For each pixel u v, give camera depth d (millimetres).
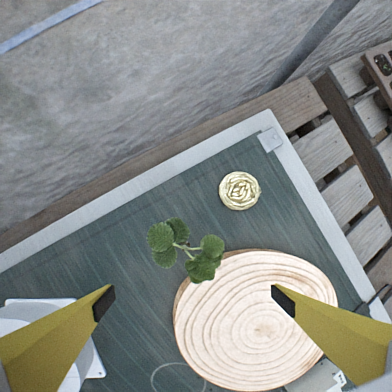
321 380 263
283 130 438
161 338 260
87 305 73
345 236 425
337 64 524
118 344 235
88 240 268
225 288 284
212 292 277
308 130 505
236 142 378
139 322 258
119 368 222
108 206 294
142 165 348
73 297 235
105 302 90
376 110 528
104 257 269
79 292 241
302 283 317
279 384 258
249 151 377
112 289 103
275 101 448
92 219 281
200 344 250
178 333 246
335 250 383
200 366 239
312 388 251
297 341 288
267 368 263
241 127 387
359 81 533
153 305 272
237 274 294
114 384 209
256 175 370
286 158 397
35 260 229
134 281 274
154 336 257
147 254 291
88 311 73
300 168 401
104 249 273
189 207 328
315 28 427
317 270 329
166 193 322
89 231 272
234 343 263
